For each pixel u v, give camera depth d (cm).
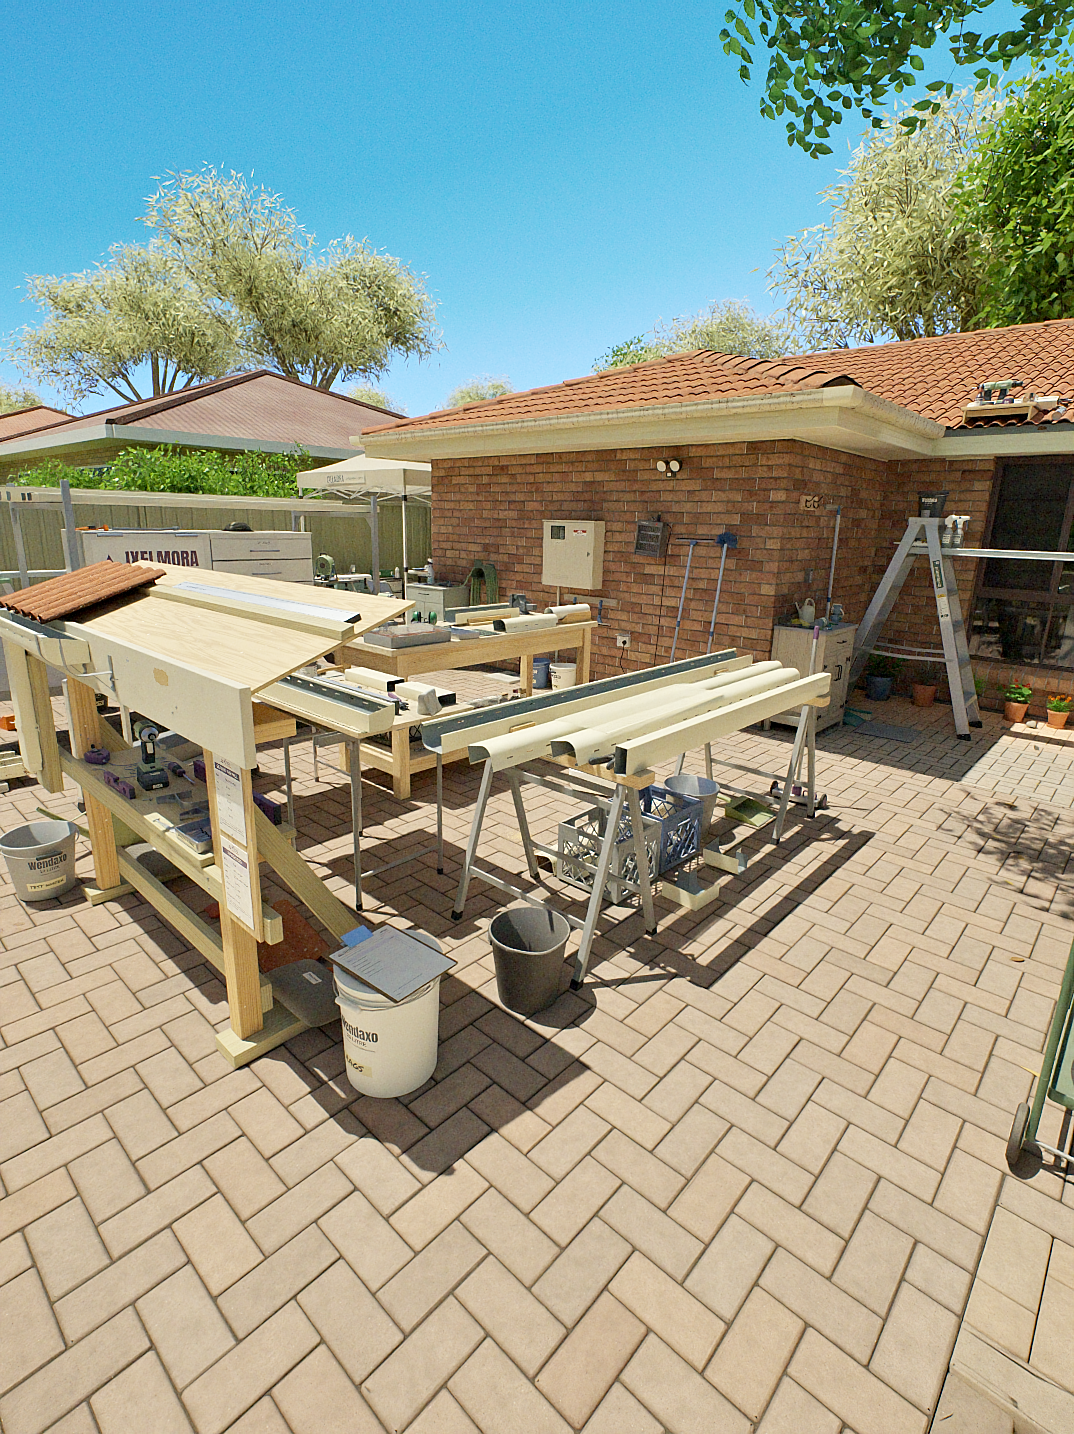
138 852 305.7
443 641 404.1
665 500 581.9
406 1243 157.3
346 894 300.7
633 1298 147.0
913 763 489.9
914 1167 179.0
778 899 306.3
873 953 269.0
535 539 685.2
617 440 544.6
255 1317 141.7
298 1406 127.7
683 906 299.1
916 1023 231.4
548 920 245.1
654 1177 174.3
